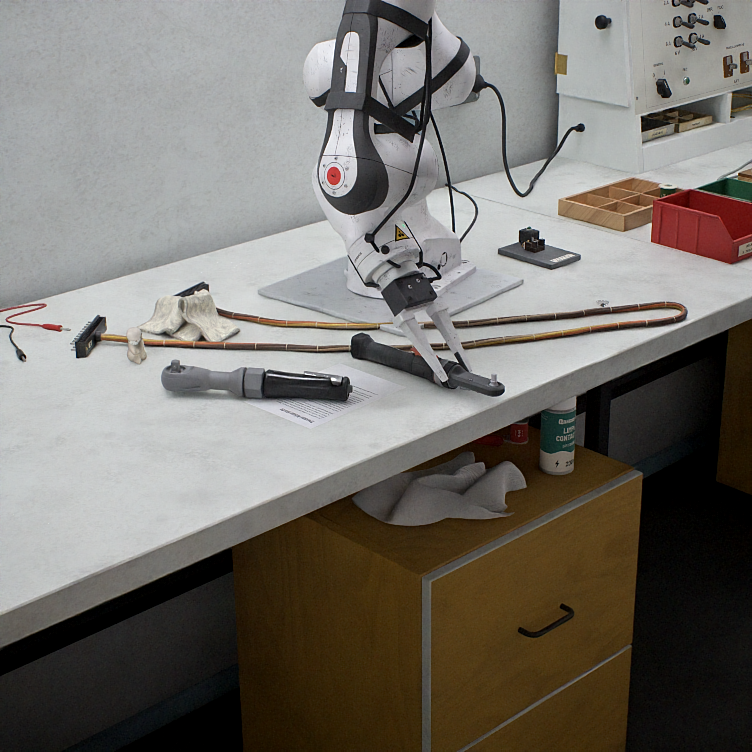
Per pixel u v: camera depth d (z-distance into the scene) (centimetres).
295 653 235.5
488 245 256.8
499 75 298.5
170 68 243.5
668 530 349.1
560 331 216.4
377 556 212.7
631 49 290.5
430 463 238.9
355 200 189.6
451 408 194.0
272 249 256.1
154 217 249.5
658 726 279.7
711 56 308.3
